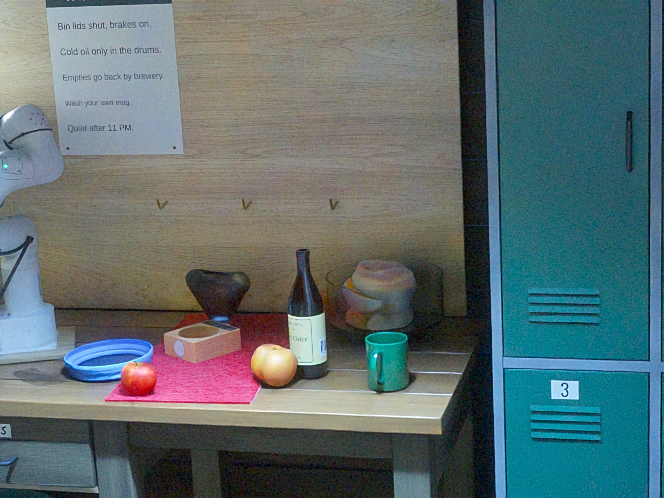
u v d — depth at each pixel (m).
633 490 2.714
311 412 2.652
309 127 3.160
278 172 3.203
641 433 2.683
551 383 2.701
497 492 2.782
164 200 3.286
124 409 2.743
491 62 2.580
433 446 2.685
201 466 3.351
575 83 2.553
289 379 2.785
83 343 3.140
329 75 3.120
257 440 2.734
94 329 3.239
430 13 3.034
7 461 2.817
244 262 3.276
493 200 2.642
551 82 2.563
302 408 2.674
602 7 2.510
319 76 3.126
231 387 2.797
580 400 2.696
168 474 3.578
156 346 3.078
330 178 3.177
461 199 3.117
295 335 2.811
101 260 3.362
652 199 2.571
